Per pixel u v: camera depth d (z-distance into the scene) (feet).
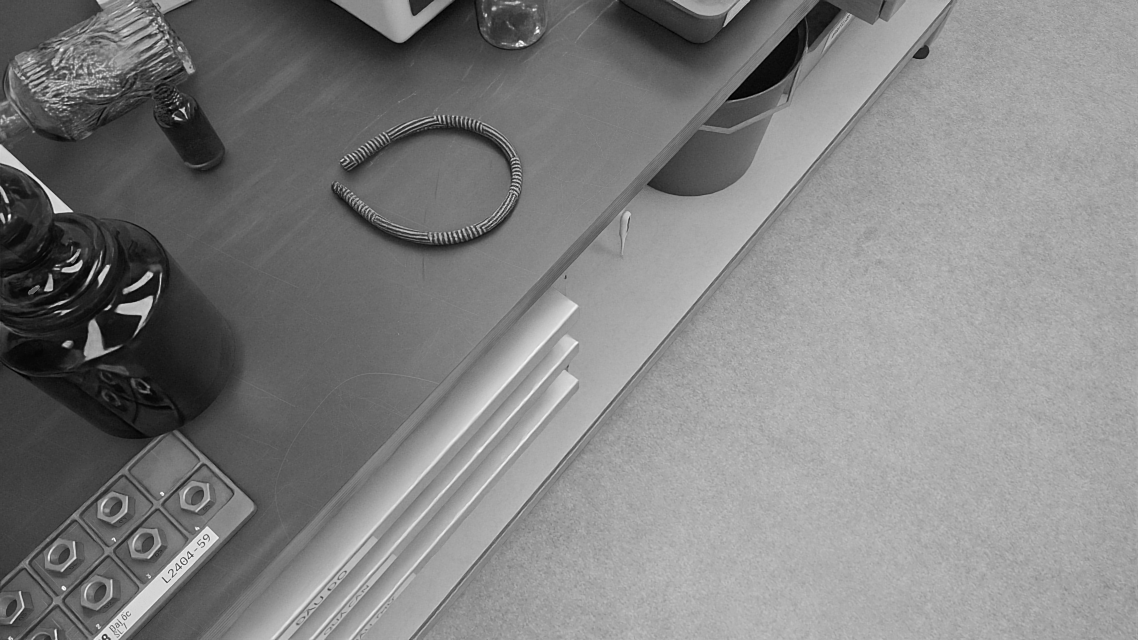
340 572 1.972
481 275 2.010
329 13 2.398
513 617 4.086
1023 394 4.574
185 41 2.356
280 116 2.233
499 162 2.158
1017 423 4.501
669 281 4.275
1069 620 4.054
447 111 2.235
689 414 4.542
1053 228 5.045
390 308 1.973
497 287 1.995
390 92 2.266
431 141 2.191
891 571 4.165
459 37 2.352
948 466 4.399
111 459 1.816
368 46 2.341
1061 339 4.718
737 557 4.202
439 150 2.177
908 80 5.570
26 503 1.774
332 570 1.955
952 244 5.002
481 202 2.104
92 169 2.161
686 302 4.220
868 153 5.307
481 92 2.263
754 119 3.866
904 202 5.139
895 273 4.918
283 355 1.922
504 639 4.041
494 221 2.038
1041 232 5.034
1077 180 5.199
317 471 1.799
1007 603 4.092
